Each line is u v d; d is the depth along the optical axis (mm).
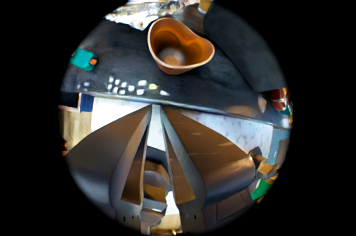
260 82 190
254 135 399
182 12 210
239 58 194
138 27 131
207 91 218
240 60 197
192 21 215
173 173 52
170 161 57
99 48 168
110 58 177
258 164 323
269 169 276
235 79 236
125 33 181
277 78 132
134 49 187
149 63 194
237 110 235
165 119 62
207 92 218
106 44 172
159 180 232
